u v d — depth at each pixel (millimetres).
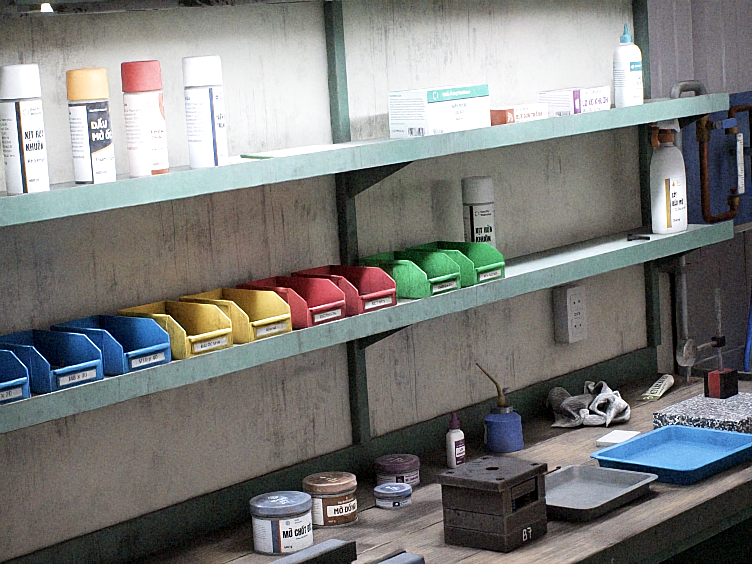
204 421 3231
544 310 4016
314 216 3426
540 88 3963
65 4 2420
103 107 2796
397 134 3451
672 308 4475
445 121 3432
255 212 3304
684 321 4382
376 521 3249
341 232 3477
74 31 2961
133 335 2928
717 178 4596
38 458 2947
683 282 4368
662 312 4440
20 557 2922
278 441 3380
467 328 3805
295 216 3386
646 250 3897
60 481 2985
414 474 3472
